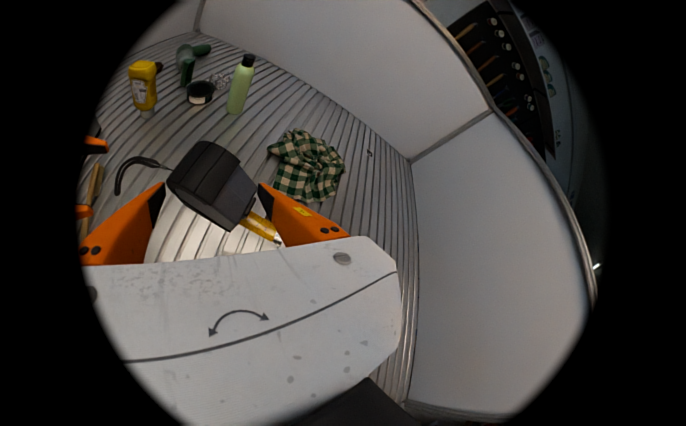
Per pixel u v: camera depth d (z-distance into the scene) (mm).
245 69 282
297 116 553
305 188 445
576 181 1105
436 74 525
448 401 257
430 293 532
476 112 602
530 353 176
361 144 701
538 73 496
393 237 594
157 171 233
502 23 413
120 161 166
